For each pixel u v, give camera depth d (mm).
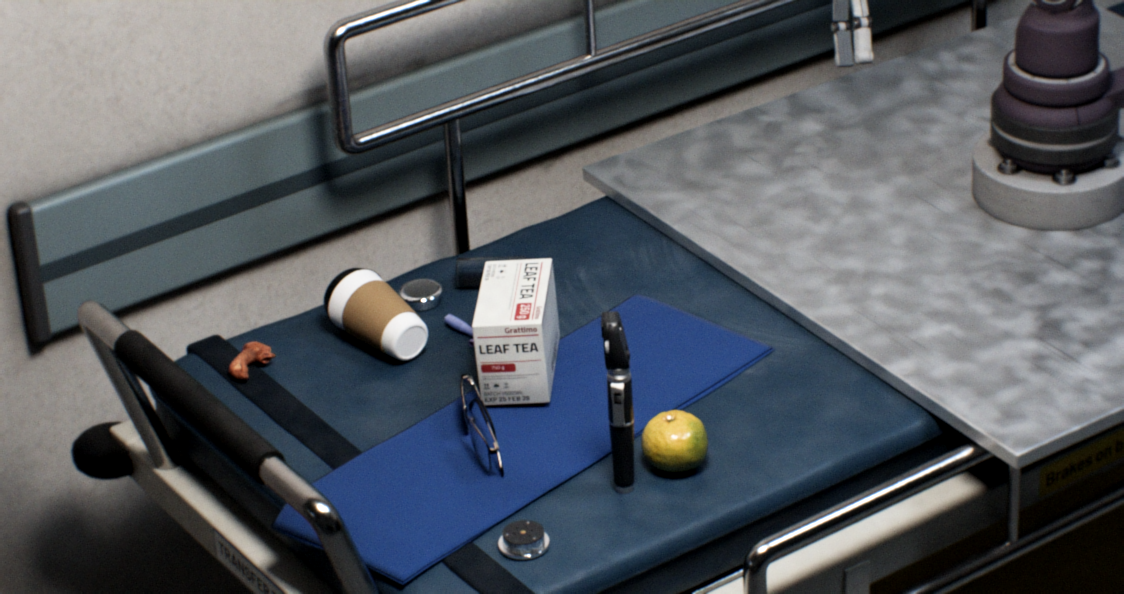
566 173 3273
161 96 2915
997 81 3240
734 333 2819
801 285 2865
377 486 2614
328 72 2893
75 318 2932
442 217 3192
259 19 2948
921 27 3515
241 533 2710
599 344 2816
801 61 3419
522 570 2500
